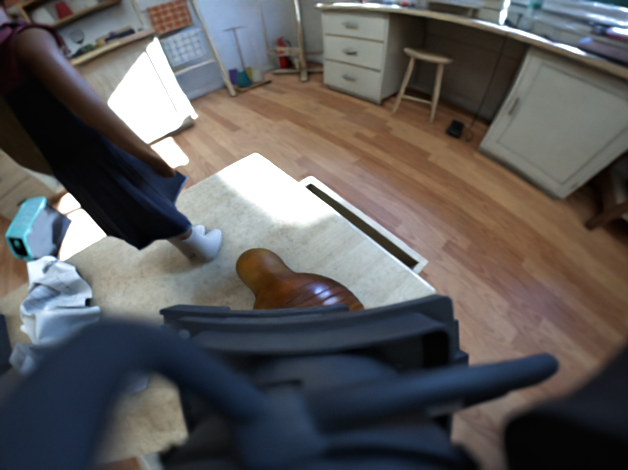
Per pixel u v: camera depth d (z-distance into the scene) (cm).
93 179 7.8
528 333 28.1
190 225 11.2
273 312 8.0
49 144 6.4
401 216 75.1
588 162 33.4
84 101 5.4
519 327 31.2
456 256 58.1
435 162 89.9
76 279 17.9
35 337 10.3
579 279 28.8
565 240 41.4
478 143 92.6
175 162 123.0
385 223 74.7
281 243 20.1
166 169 9.5
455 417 19.8
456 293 49.3
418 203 77.2
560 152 44.7
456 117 111.9
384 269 16.2
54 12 77.4
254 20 161.7
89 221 101.4
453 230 65.2
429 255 61.7
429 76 126.7
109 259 21.4
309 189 39.4
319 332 5.6
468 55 90.4
